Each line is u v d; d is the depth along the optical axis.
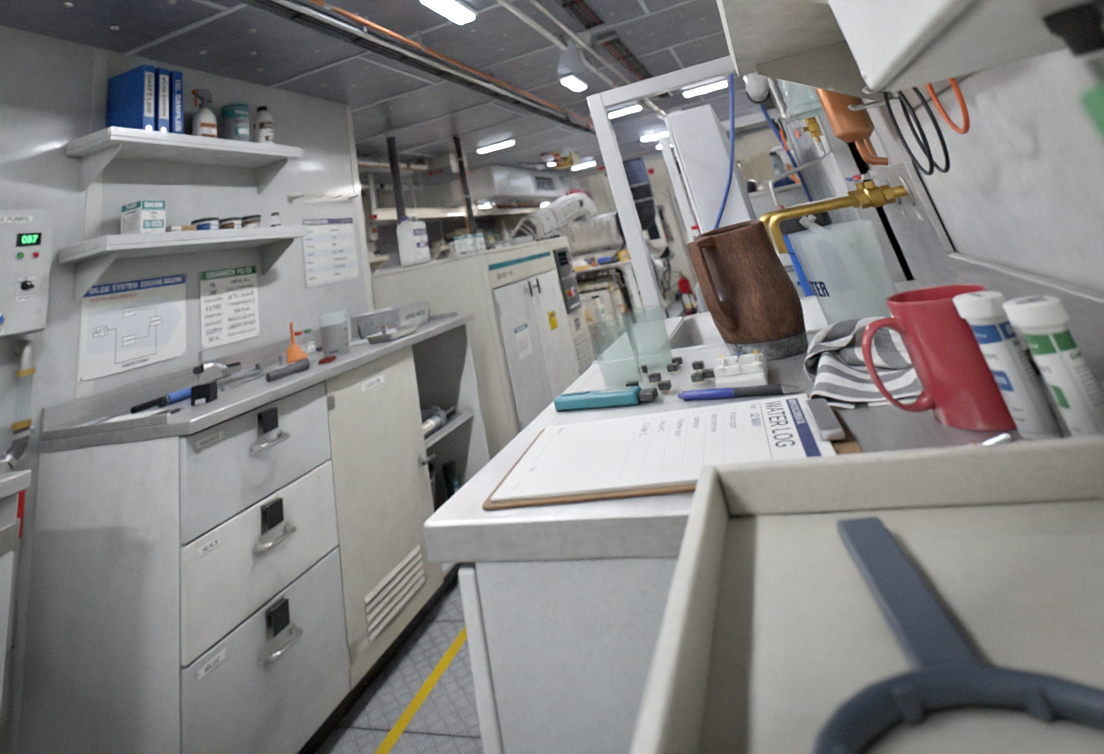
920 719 0.247
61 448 1.675
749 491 0.443
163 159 2.344
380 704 1.764
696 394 0.744
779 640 0.311
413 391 2.408
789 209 1.085
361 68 3.096
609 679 0.465
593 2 2.867
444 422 2.680
